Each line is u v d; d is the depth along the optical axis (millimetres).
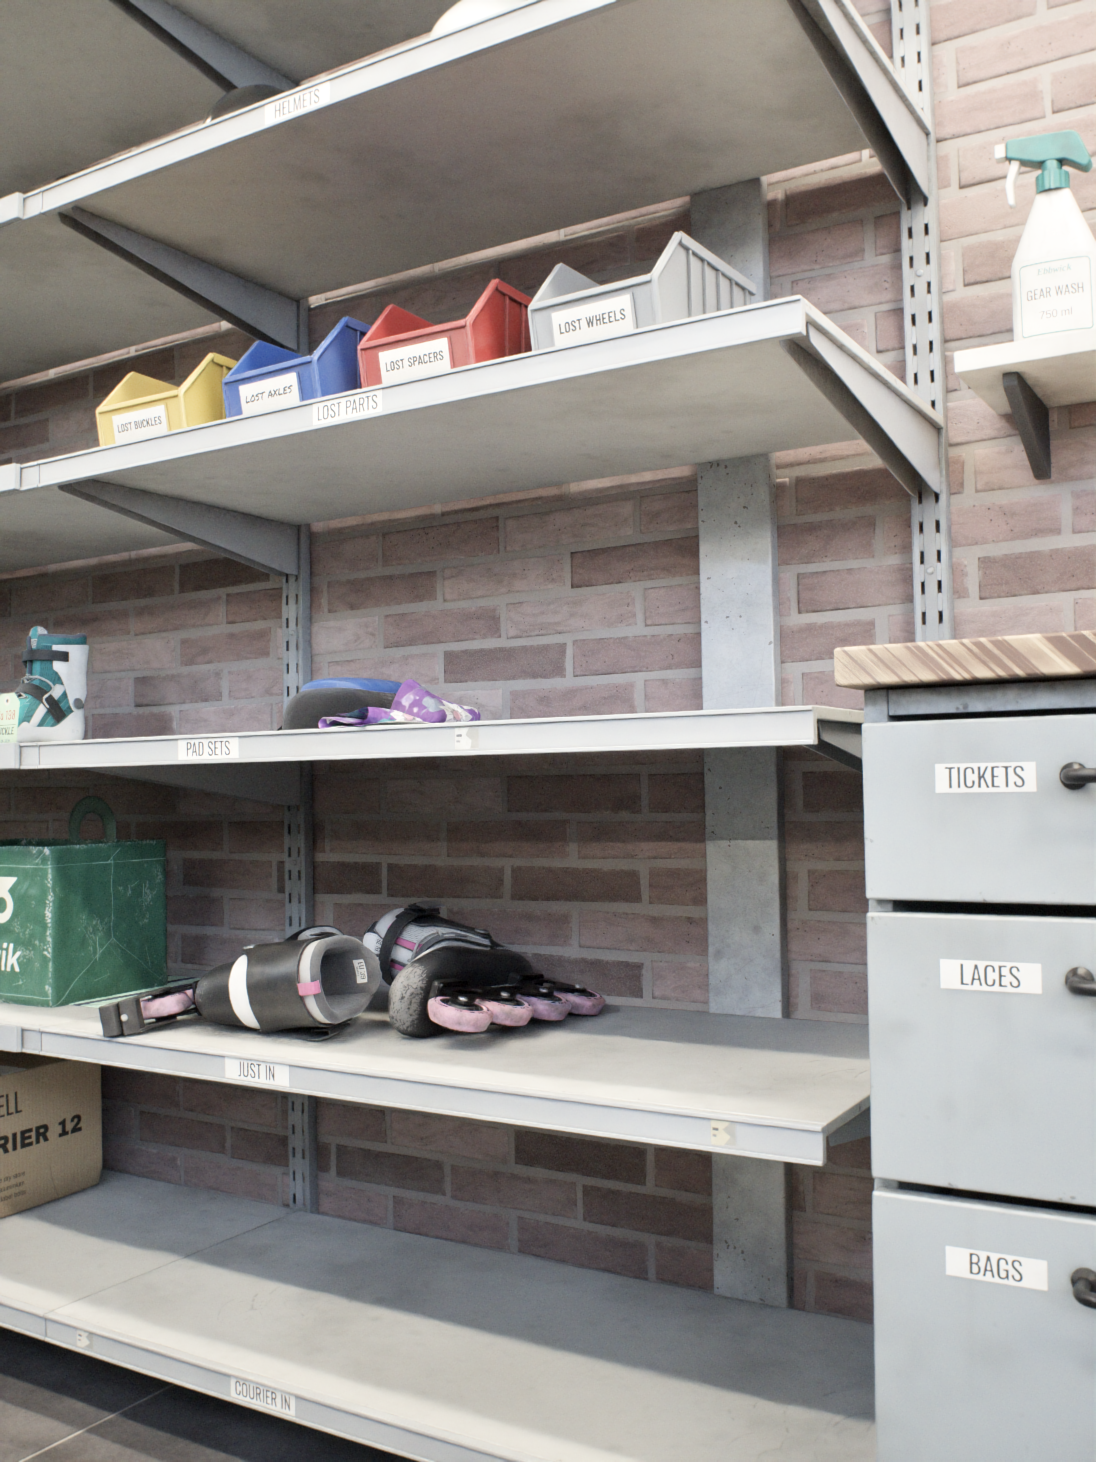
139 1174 2274
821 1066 1363
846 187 1654
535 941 1867
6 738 1704
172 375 2277
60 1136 2123
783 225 1700
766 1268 1650
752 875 1674
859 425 1396
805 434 1585
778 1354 1498
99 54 2007
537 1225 1853
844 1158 1626
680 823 1755
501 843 1900
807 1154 1134
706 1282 1717
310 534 2105
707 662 1714
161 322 2179
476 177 1678
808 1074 1327
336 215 1782
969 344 1573
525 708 1886
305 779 2070
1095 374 1389
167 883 2251
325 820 2075
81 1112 2164
